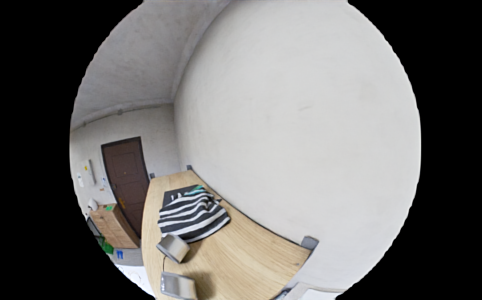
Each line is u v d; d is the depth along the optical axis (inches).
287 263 4.48
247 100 9.12
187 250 5.33
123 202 34.76
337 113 4.20
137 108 45.15
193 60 21.33
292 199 7.10
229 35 9.25
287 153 7.07
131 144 44.36
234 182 12.95
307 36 3.75
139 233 36.93
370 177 2.86
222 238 8.03
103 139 26.24
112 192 28.63
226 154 13.26
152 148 55.46
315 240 4.96
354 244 2.45
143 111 48.74
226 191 15.22
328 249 4.18
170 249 4.17
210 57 13.59
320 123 5.08
